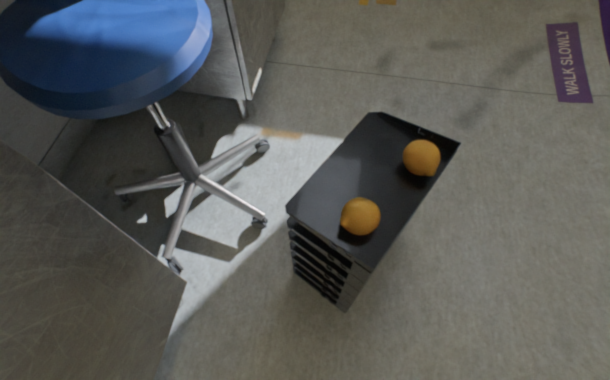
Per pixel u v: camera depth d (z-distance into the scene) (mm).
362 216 534
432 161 585
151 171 1151
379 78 1318
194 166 944
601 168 1089
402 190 617
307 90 1303
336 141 1181
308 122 1227
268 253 995
